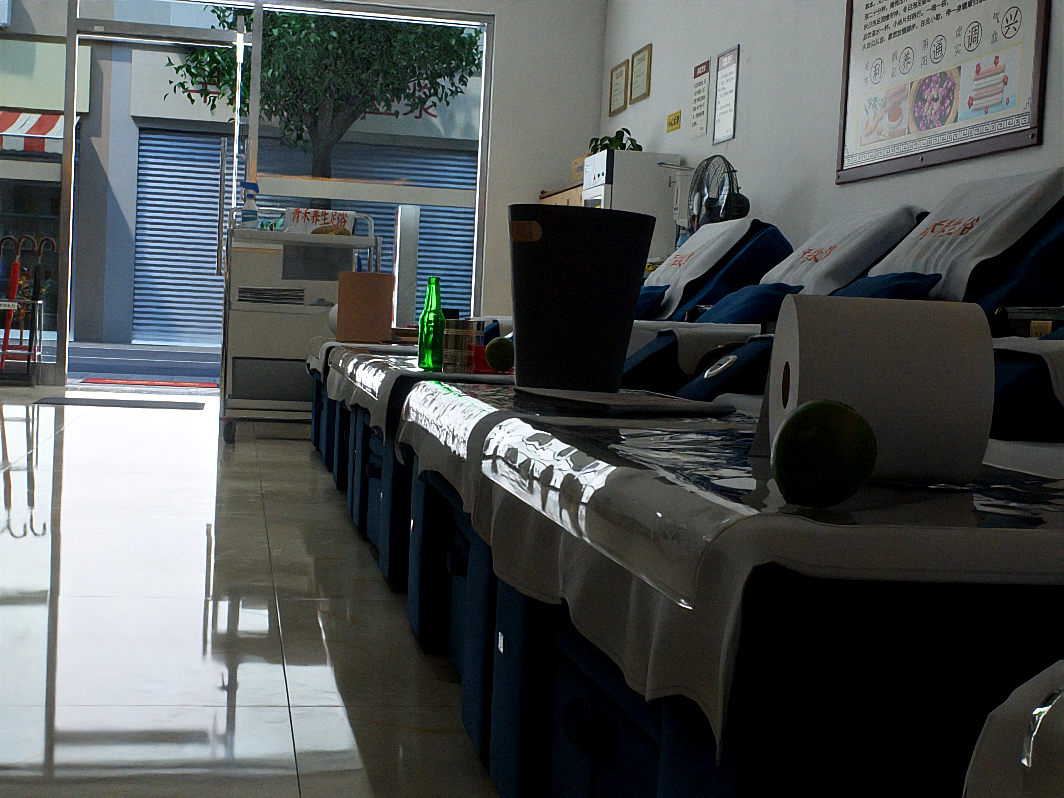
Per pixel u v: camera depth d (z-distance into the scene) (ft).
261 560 11.114
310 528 12.843
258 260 24.025
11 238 30.784
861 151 18.783
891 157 17.907
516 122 32.468
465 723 6.564
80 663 7.730
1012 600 3.117
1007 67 15.257
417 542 8.477
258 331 24.095
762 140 22.481
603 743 4.366
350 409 12.872
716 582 3.199
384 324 18.571
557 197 30.766
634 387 10.434
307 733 6.665
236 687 7.403
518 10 32.324
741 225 18.788
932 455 3.921
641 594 3.655
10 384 30.828
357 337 18.449
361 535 12.588
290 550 11.634
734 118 23.742
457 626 7.768
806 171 20.677
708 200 21.637
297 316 24.194
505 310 32.682
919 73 17.248
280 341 24.169
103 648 8.085
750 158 22.982
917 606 3.081
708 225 20.135
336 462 15.378
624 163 26.159
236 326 24.026
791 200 21.199
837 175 19.410
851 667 3.065
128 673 7.573
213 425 23.082
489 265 32.555
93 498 14.066
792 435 3.384
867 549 3.047
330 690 7.435
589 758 4.654
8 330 30.274
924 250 12.281
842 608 3.053
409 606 8.793
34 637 8.263
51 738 6.400
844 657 3.060
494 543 5.254
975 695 3.117
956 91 16.332
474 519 5.923
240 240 20.710
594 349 7.511
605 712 4.535
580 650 4.798
